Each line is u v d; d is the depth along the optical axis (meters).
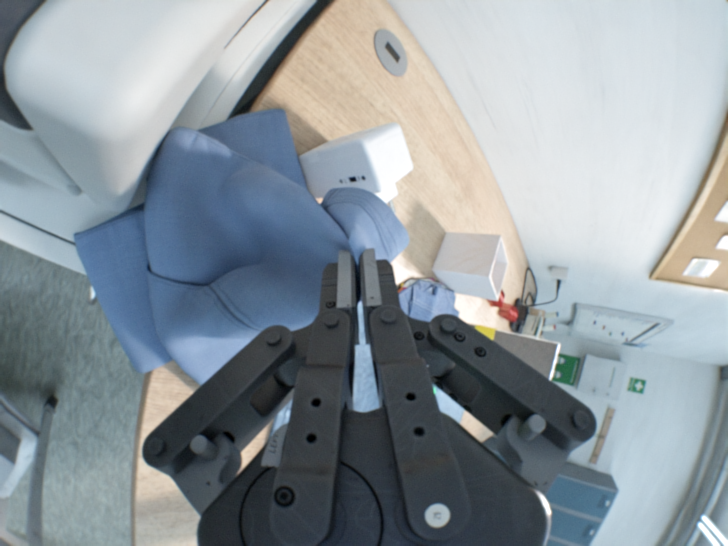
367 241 0.130
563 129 0.421
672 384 1.576
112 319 0.160
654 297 0.862
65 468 0.489
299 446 0.055
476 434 0.919
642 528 1.174
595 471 1.769
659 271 0.648
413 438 0.055
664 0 0.103
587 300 1.265
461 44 0.346
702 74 0.144
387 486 0.052
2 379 0.365
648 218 0.501
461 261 0.439
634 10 0.148
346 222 0.124
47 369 0.492
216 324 0.161
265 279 0.161
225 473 0.061
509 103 0.426
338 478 0.053
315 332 0.086
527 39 0.287
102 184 0.066
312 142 0.264
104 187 0.070
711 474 0.898
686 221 0.401
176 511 0.190
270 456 0.058
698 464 1.062
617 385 1.875
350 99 0.289
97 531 0.517
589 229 0.688
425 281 0.431
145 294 0.175
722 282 0.470
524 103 0.410
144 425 0.175
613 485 1.426
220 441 0.066
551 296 1.443
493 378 0.070
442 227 0.476
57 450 0.480
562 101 0.364
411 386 0.065
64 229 0.135
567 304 1.470
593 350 2.246
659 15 0.127
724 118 0.163
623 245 0.668
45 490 0.404
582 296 1.240
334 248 0.141
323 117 0.268
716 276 0.473
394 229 0.148
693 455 1.146
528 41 0.290
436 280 0.483
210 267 0.184
